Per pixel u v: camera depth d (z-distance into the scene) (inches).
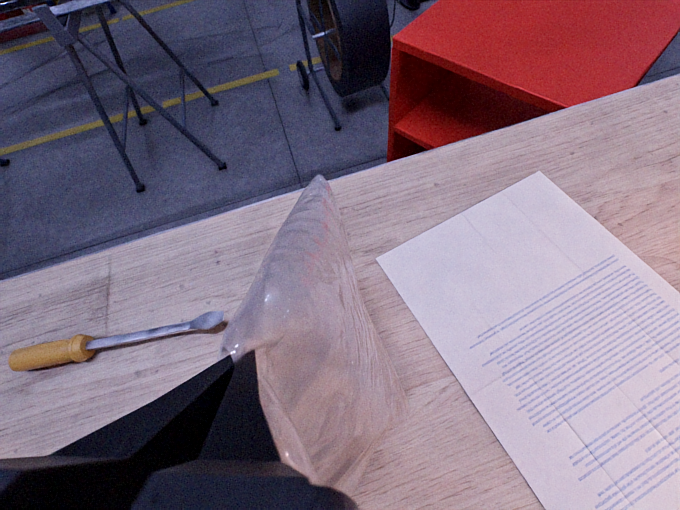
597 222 12.98
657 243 12.36
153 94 78.78
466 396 10.73
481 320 11.75
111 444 2.69
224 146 68.02
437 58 28.13
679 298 11.36
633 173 13.85
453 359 11.26
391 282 12.81
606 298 11.62
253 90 75.33
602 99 15.90
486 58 27.02
